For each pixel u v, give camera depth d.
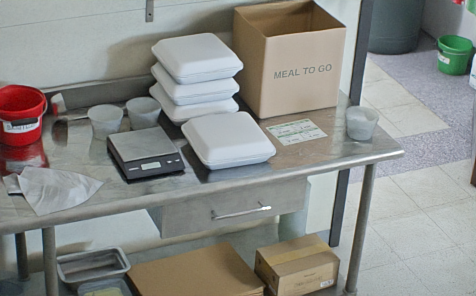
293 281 3.397
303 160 3.035
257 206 3.031
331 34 3.193
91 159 2.967
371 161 3.097
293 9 3.393
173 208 2.895
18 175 2.819
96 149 3.019
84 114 3.206
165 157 2.945
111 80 3.256
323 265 3.429
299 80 3.236
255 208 2.982
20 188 2.790
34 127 3.000
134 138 3.013
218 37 3.379
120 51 3.245
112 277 3.433
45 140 3.048
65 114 3.103
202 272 3.484
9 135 2.982
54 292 2.902
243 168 2.974
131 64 3.289
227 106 3.194
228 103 3.195
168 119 3.209
